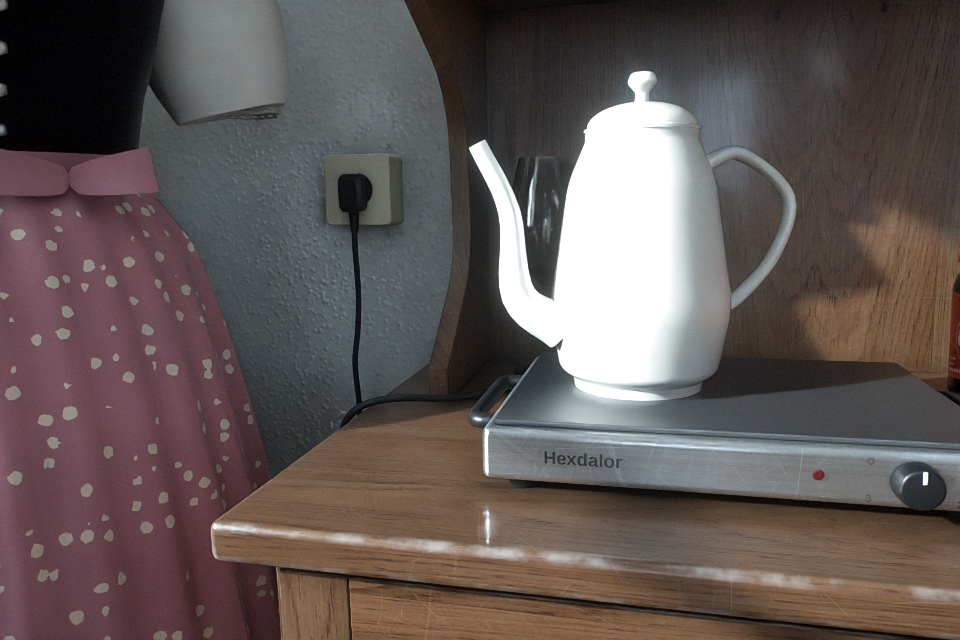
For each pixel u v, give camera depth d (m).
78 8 0.546
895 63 0.713
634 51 0.766
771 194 0.759
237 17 0.650
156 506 0.561
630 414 0.467
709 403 0.489
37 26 0.530
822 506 0.434
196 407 0.603
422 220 0.880
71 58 0.556
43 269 0.525
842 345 0.767
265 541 0.420
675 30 0.754
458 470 0.503
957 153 0.714
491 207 0.829
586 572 0.378
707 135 0.763
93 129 0.587
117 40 0.583
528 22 0.786
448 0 0.652
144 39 0.612
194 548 0.594
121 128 0.616
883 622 0.347
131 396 0.556
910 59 0.709
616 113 0.486
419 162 0.869
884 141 0.726
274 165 0.913
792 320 0.775
